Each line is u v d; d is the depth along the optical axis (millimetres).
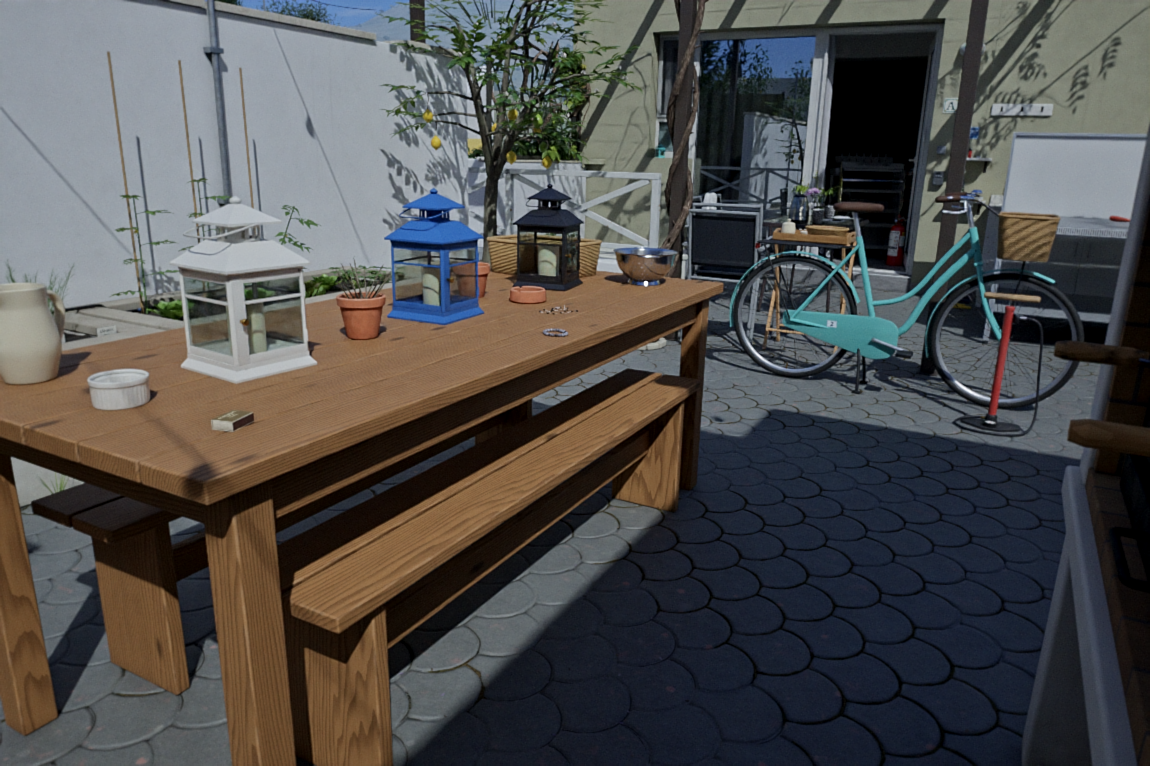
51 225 3298
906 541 2577
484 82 4027
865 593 2260
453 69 5423
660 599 2204
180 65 3478
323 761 1556
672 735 1684
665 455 2708
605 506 2782
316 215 4552
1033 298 3543
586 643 1997
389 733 1484
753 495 2904
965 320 6284
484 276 2387
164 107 3655
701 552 2473
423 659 1916
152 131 3622
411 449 1481
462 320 2073
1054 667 1503
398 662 1903
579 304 2337
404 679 1842
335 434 1233
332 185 4624
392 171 5048
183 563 1850
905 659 1962
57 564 2301
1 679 1613
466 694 1796
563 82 4583
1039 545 2571
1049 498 2940
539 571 2337
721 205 4991
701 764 1604
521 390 1800
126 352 1670
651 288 2656
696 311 2756
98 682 1799
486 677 1857
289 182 4349
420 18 5539
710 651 1976
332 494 2251
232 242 1487
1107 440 786
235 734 1245
